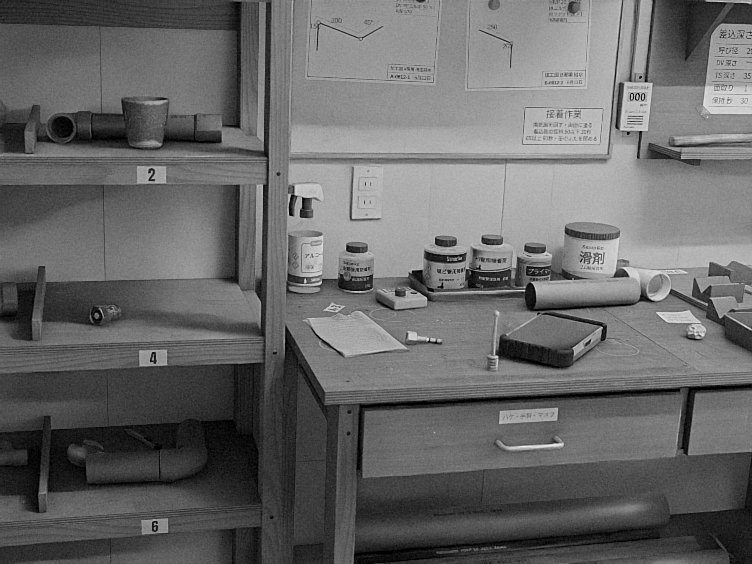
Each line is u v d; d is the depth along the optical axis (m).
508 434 2.015
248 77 2.378
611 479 2.938
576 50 2.597
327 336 2.179
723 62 2.688
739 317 2.304
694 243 2.816
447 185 2.617
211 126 2.154
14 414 2.508
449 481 2.822
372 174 2.559
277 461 2.201
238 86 2.405
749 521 2.948
